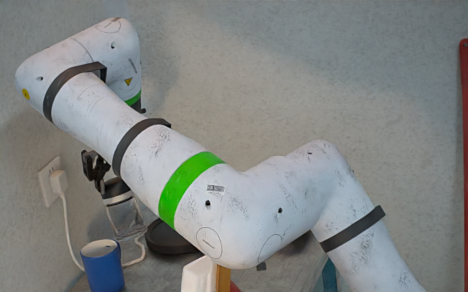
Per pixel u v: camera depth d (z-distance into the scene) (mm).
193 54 2131
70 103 1397
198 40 2110
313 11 1979
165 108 2223
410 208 2106
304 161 1343
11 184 1778
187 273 1773
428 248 2135
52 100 1413
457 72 1922
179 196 1271
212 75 2138
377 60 1976
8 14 1752
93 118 1379
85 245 1886
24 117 1816
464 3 1850
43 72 1430
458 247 2105
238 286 1828
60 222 1952
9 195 1773
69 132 1422
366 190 2127
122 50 1511
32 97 1445
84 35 1496
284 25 2018
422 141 2022
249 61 2088
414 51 1936
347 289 2267
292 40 2027
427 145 2022
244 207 1239
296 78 2065
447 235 2102
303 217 1297
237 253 1236
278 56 2057
